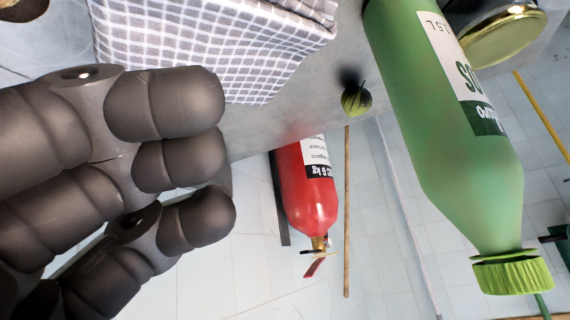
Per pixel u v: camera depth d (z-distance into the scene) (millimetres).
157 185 62
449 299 1330
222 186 76
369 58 368
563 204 1263
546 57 1469
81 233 55
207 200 68
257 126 494
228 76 256
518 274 185
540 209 1292
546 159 1339
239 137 523
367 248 1552
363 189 1660
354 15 297
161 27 195
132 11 179
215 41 212
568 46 1442
